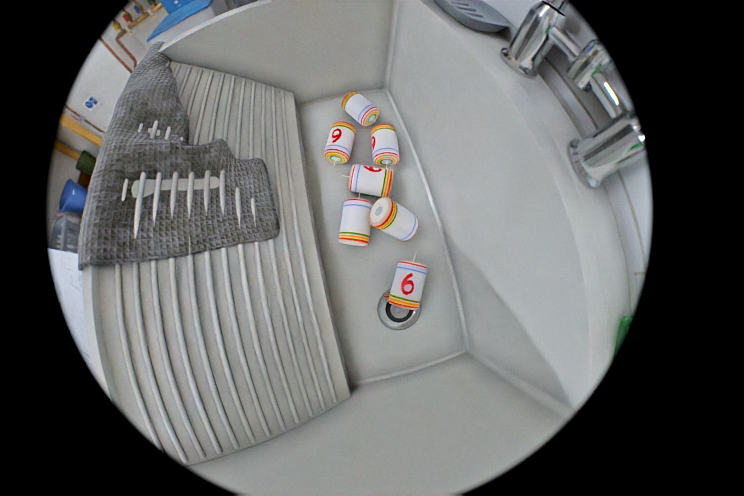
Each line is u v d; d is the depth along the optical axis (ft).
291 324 0.869
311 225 1.152
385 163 1.326
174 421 0.375
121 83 2.507
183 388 0.467
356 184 1.213
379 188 1.199
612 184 0.363
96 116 2.716
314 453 0.475
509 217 0.628
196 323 0.605
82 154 2.889
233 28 0.822
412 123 1.318
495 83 0.517
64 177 2.672
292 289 0.934
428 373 0.935
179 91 0.827
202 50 0.868
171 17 1.488
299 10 0.841
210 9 1.485
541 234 0.483
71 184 2.440
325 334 0.955
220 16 0.751
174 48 0.765
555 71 0.459
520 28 0.409
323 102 1.586
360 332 1.113
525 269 0.567
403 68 1.165
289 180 1.147
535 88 0.499
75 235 2.457
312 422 0.683
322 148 1.457
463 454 0.334
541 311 0.484
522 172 0.524
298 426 0.654
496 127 0.588
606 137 0.279
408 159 1.406
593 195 0.382
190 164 0.770
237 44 0.929
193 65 0.933
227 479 0.289
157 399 0.376
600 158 0.313
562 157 0.419
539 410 0.351
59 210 2.476
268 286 0.873
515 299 0.625
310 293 0.982
